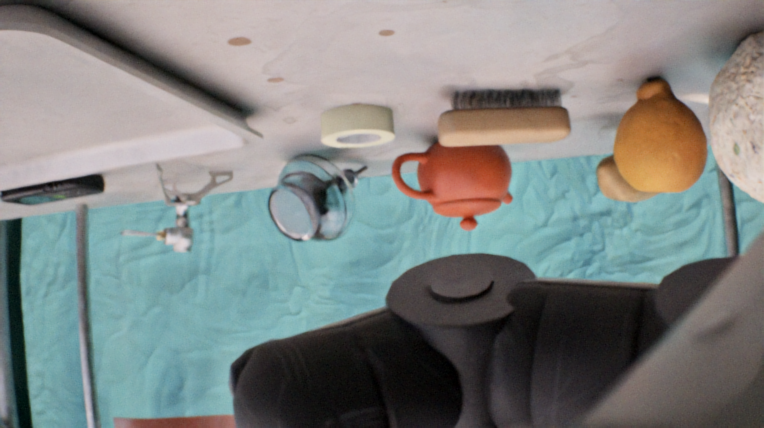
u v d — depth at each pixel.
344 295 1.053
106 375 1.143
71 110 0.394
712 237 0.925
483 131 0.428
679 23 0.321
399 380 0.074
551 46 0.358
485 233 1.018
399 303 0.081
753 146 0.313
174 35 0.306
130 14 0.274
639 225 0.962
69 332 1.155
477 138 0.438
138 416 1.103
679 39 0.345
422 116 0.500
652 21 0.319
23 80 0.327
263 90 0.408
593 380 0.067
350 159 0.645
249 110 0.450
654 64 0.391
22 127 0.417
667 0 0.291
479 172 0.543
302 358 0.074
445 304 0.079
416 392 0.074
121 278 1.143
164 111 0.422
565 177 0.997
